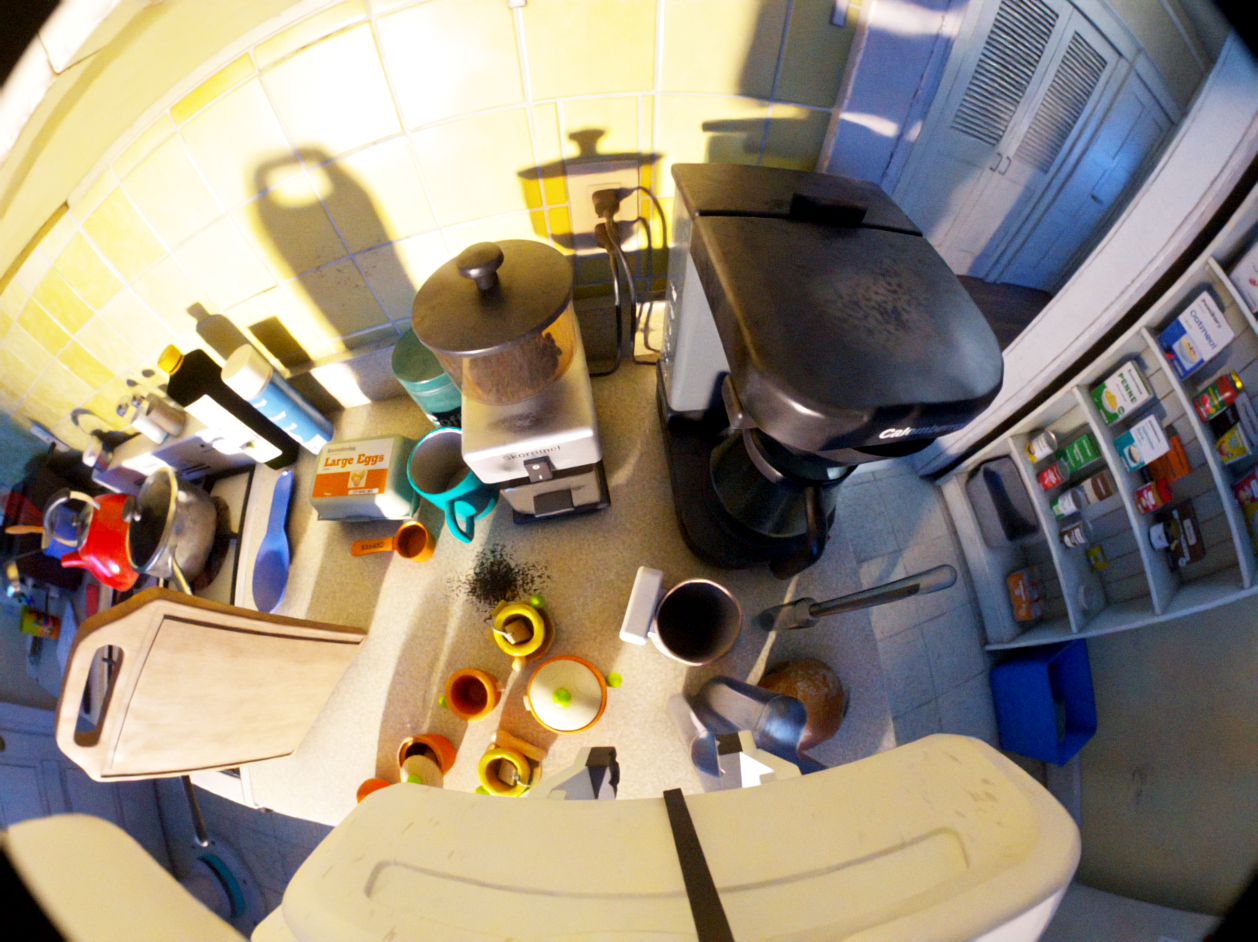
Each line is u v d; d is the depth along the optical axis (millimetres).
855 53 203
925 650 1187
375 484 400
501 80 221
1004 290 2166
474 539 448
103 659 283
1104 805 525
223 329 334
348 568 426
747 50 218
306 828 832
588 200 345
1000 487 1307
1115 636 726
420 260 364
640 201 359
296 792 292
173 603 149
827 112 270
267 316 350
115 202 123
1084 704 773
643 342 538
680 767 346
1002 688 1028
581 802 94
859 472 1490
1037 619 1077
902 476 1487
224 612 196
